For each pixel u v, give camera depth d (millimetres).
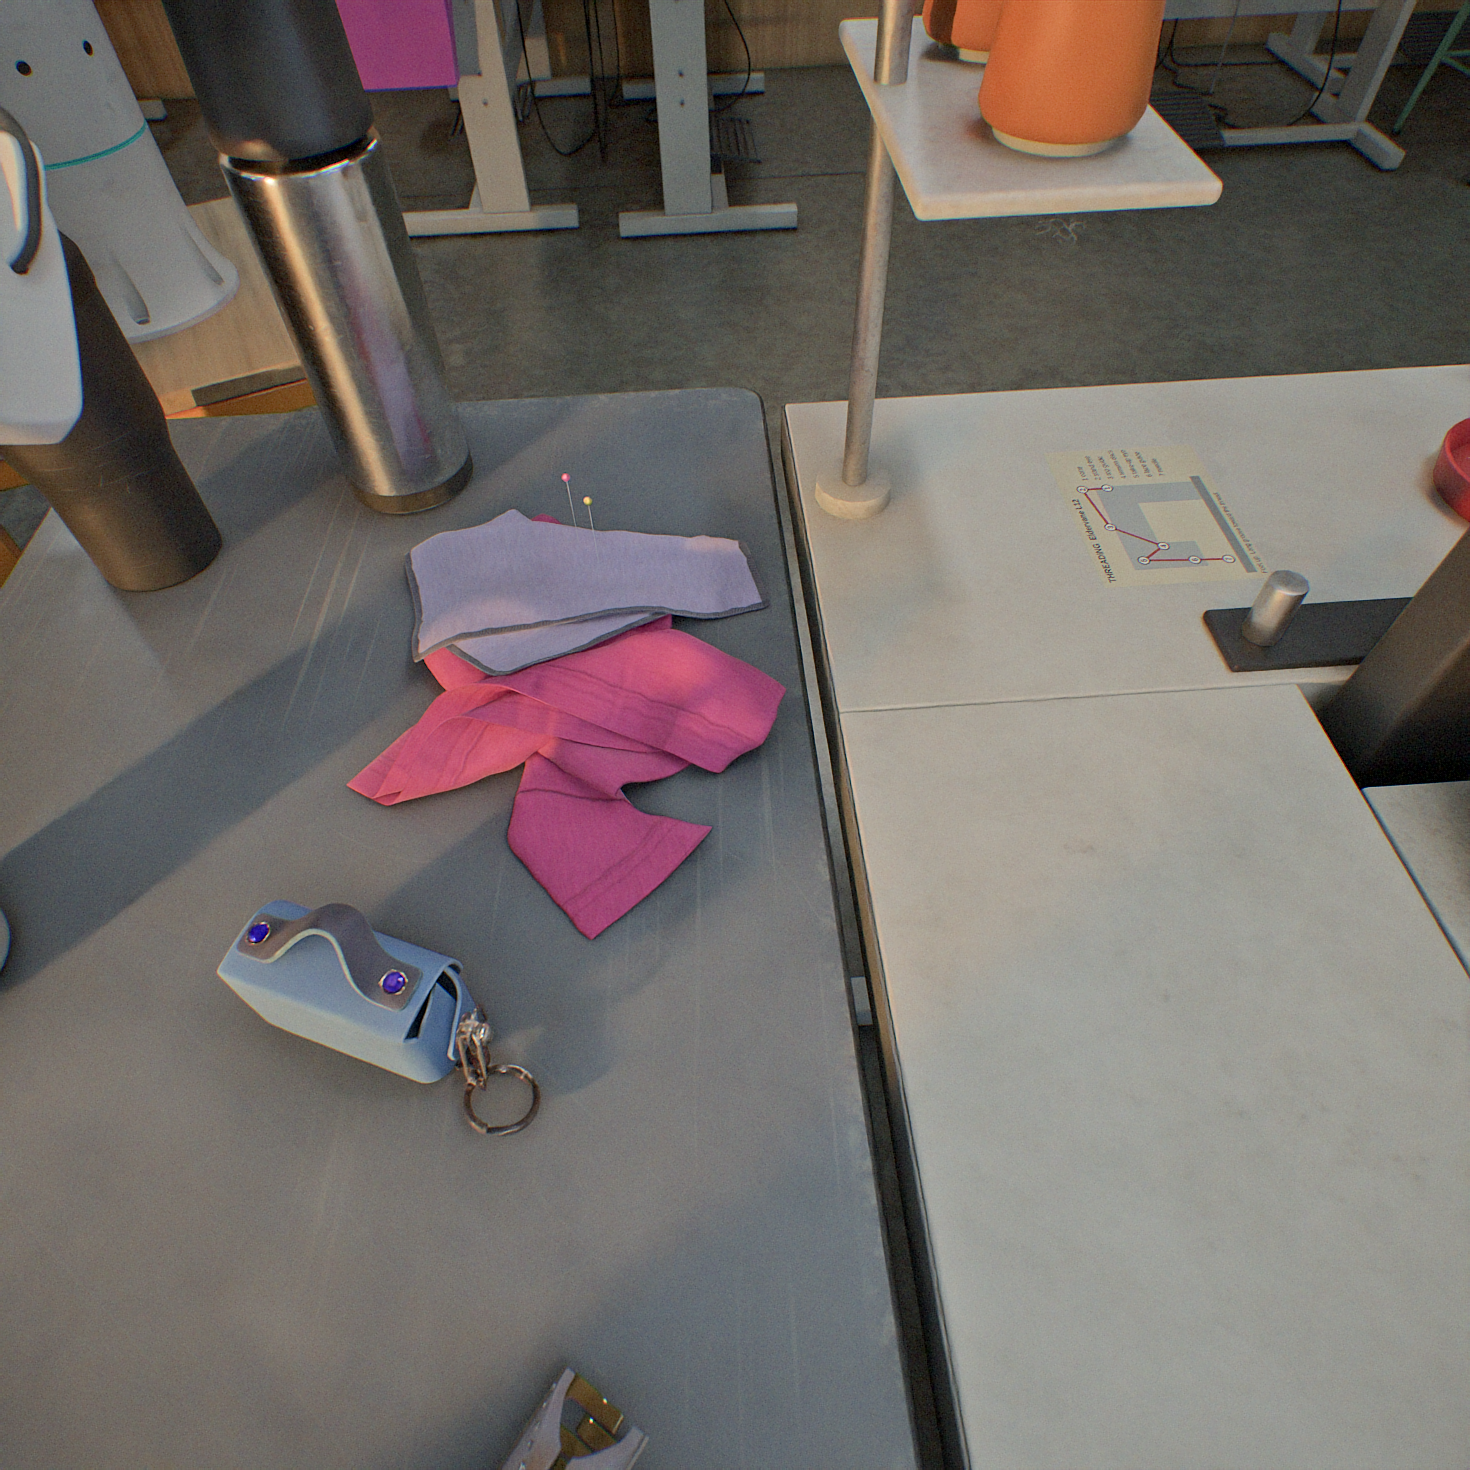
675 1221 331
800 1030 373
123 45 3085
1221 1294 296
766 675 470
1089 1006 356
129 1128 356
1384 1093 333
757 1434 293
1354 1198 312
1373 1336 288
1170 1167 320
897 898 386
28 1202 341
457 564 531
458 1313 316
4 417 264
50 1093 365
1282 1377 283
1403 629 410
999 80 327
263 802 449
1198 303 2181
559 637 481
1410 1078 336
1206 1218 310
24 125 648
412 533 572
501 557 529
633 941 399
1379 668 425
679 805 442
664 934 401
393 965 338
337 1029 339
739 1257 324
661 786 449
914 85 385
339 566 555
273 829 439
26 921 412
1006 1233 309
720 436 627
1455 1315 291
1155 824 405
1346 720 446
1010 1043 348
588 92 3121
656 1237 328
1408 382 610
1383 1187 314
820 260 2362
